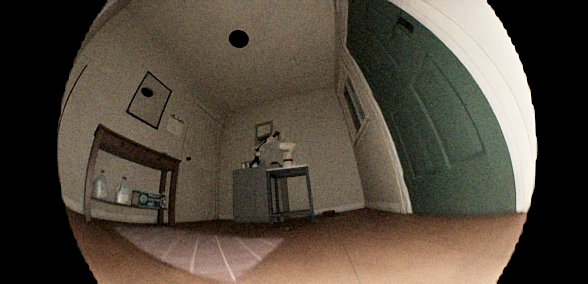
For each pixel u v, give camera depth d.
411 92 0.679
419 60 0.529
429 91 0.534
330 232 0.871
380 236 0.570
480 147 0.293
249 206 1.882
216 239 0.804
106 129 0.578
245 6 1.255
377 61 0.969
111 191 0.700
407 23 0.486
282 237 0.887
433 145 0.579
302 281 0.314
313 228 1.092
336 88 2.650
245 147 2.727
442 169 0.523
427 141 0.624
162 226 1.040
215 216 2.245
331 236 0.767
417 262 0.251
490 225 0.167
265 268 0.414
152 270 0.239
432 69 0.468
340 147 2.365
